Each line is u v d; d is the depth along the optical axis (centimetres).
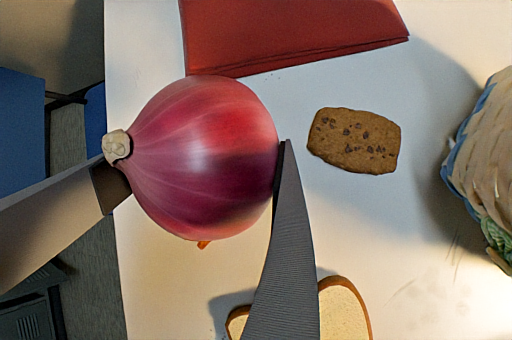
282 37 18.1
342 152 13.3
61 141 140.5
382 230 10.9
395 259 9.5
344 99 15.0
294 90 17.4
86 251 110.7
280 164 6.0
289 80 17.8
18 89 53.7
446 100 9.7
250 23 20.0
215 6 22.4
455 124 8.9
